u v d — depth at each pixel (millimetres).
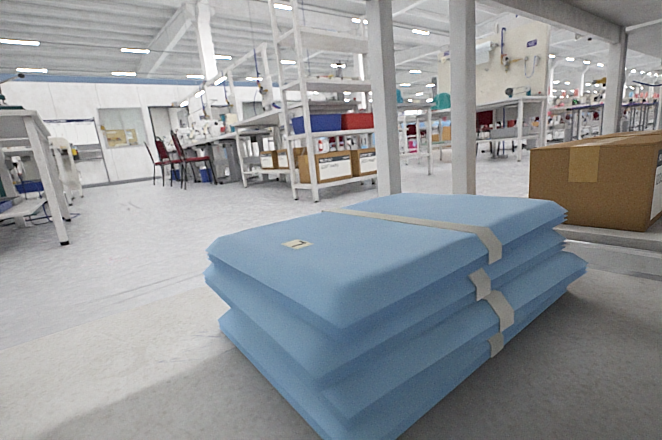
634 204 606
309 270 248
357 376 223
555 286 358
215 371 336
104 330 447
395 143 755
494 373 294
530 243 365
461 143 761
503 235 320
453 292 283
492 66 4940
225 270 352
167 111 13628
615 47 1331
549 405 254
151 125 10009
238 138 4430
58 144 6138
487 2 767
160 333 423
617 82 1349
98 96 9157
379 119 743
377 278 228
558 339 331
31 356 400
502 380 285
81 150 8851
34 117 1972
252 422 267
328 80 2653
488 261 297
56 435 275
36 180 4967
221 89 11109
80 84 8894
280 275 266
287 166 3906
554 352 313
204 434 261
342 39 2739
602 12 1119
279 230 391
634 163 594
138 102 9737
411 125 10549
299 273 250
